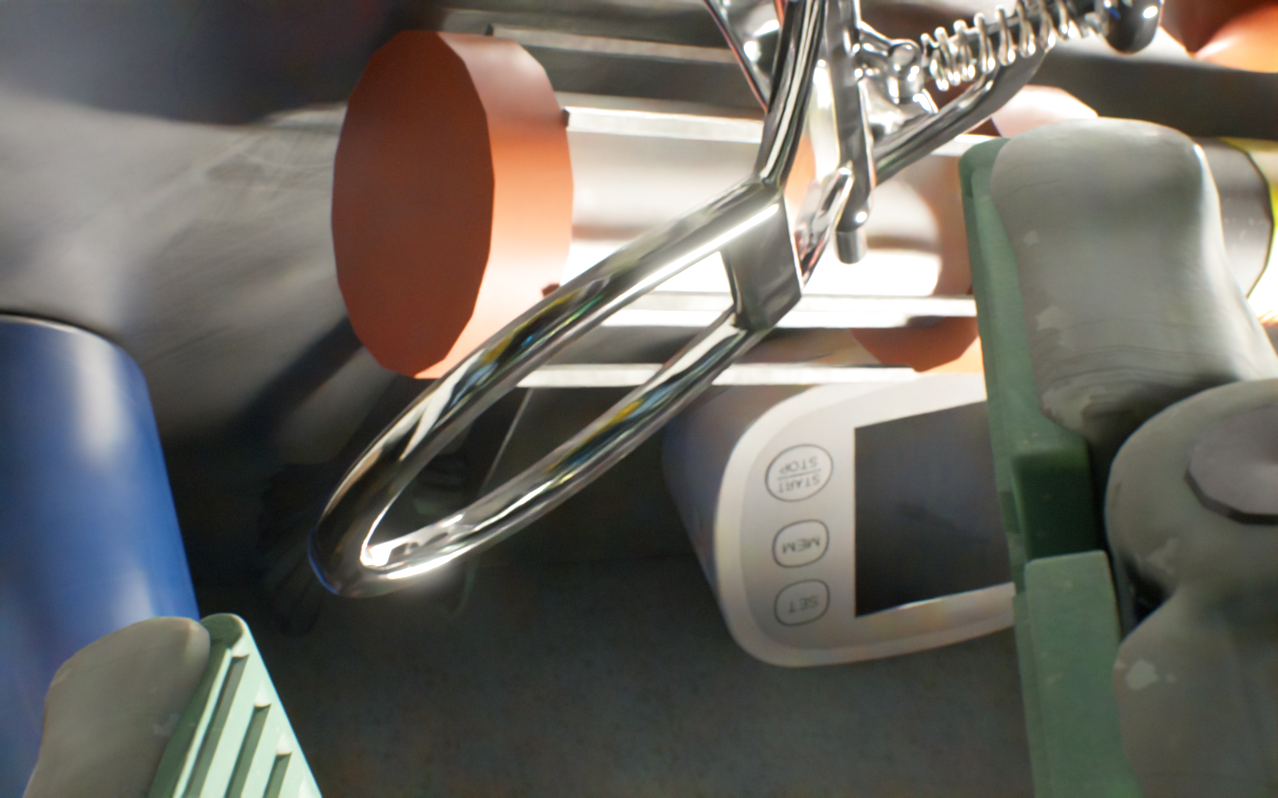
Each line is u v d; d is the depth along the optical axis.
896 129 0.312
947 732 0.769
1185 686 0.087
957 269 0.431
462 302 0.370
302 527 0.552
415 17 0.391
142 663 0.145
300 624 0.564
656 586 0.734
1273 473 0.095
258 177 0.430
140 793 0.137
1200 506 0.094
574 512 0.671
